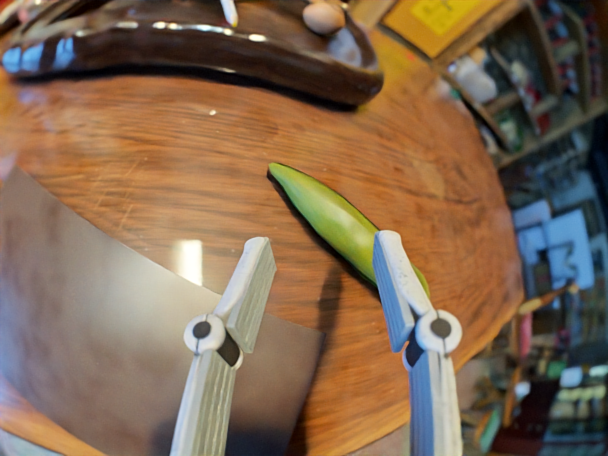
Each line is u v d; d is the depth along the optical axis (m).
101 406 0.063
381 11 0.629
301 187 0.154
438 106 0.445
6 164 0.063
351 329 0.167
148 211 0.127
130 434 0.065
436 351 0.056
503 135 1.444
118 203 0.118
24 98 0.071
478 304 0.273
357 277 0.183
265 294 0.112
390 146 0.264
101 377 0.071
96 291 0.085
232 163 0.163
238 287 0.091
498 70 1.003
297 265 0.163
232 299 0.086
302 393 0.118
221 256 0.142
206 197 0.147
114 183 0.119
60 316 0.068
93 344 0.075
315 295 0.163
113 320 0.086
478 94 1.035
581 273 1.742
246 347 0.085
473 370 1.417
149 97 0.144
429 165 0.301
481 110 1.193
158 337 0.095
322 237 0.168
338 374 0.151
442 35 0.681
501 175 2.095
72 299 0.076
